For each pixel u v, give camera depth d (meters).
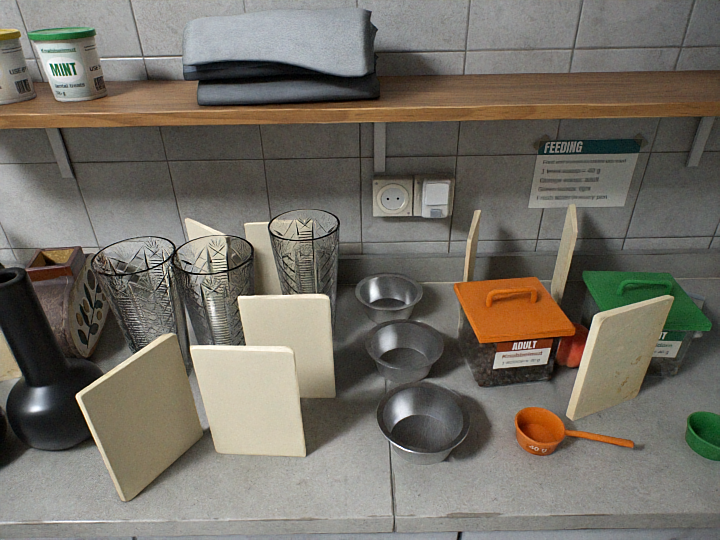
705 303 1.082
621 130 1.003
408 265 1.143
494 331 0.805
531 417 0.799
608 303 0.866
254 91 0.740
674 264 1.146
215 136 1.003
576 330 0.897
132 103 0.779
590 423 0.807
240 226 1.110
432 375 0.906
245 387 0.689
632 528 0.693
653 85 0.831
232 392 0.696
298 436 0.736
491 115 0.739
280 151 1.021
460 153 1.025
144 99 0.802
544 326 0.814
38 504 0.700
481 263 1.141
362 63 0.707
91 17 0.890
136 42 0.911
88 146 1.012
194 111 0.733
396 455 0.760
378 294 1.108
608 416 0.818
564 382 0.886
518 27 0.903
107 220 1.100
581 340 0.876
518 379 0.877
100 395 0.612
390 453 0.767
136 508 0.692
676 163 1.040
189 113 0.734
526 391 0.869
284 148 1.017
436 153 1.025
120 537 0.730
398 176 1.038
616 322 0.719
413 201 1.051
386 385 0.889
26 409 0.721
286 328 0.785
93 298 1.006
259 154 1.024
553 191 1.068
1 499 0.707
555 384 0.882
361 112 0.735
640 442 0.773
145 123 0.741
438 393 0.804
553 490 0.706
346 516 0.678
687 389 0.867
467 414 0.757
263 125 0.992
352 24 0.703
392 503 0.693
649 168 1.045
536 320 0.828
